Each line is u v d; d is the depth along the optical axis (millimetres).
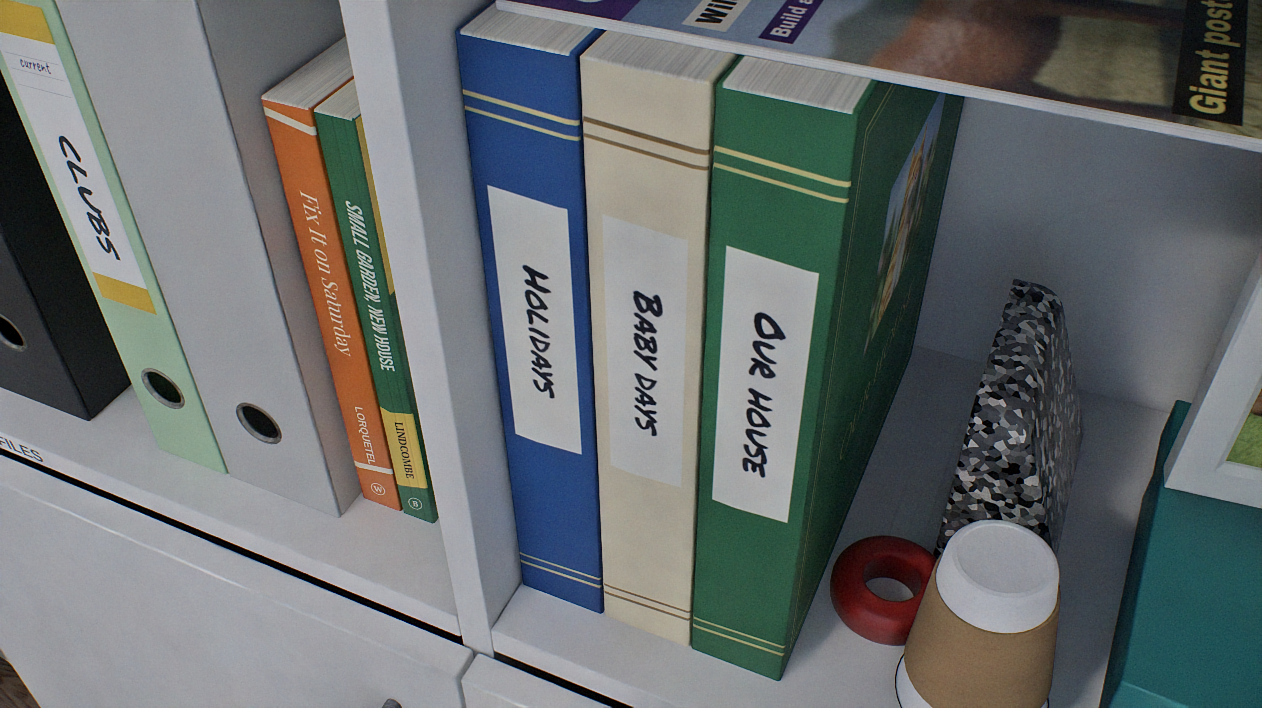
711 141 353
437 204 392
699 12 364
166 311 545
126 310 560
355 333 519
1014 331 523
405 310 419
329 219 476
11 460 664
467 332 439
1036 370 509
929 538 584
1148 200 576
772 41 348
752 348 397
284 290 501
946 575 443
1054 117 570
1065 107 317
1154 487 533
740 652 519
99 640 748
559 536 524
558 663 537
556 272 416
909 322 622
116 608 696
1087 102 317
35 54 463
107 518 629
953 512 532
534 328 440
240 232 479
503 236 416
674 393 429
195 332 545
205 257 502
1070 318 639
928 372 679
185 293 527
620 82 351
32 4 445
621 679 524
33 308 600
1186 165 557
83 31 442
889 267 477
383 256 479
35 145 505
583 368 443
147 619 684
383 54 346
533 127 377
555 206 396
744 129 342
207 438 607
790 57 343
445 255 407
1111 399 659
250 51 440
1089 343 644
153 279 532
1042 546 443
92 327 639
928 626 460
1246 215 559
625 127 361
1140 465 620
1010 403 488
